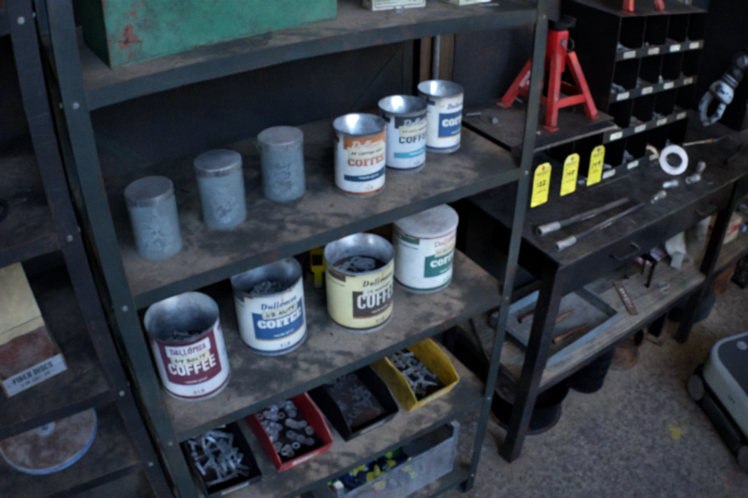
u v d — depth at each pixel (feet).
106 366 3.359
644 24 5.662
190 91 4.424
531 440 7.442
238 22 3.098
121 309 3.244
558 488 6.812
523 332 7.164
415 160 4.341
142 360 3.484
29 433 3.926
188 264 3.491
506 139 5.342
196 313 4.369
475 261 7.253
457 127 4.597
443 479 6.556
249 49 2.974
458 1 3.776
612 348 7.649
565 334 7.000
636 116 6.687
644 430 7.453
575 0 5.845
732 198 7.294
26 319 3.719
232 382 4.338
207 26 3.007
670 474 6.826
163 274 3.421
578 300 7.630
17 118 3.765
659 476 6.820
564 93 6.391
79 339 3.802
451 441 6.295
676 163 6.900
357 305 4.626
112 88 2.658
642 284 7.904
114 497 4.860
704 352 8.595
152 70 2.766
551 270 5.573
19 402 3.310
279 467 5.017
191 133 4.599
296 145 3.873
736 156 7.057
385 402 5.614
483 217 6.944
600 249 5.450
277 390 4.286
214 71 2.904
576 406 7.876
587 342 7.016
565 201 6.100
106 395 3.465
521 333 7.150
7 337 3.652
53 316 3.980
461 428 7.644
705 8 7.513
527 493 6.782
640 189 6.341
